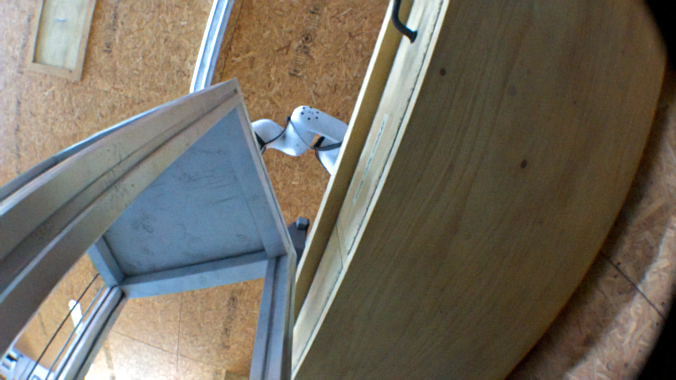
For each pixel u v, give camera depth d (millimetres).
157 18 1855
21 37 1790
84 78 1972
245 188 538
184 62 1975
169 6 1830
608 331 437
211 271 601
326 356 537
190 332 2841
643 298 375
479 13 337
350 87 2057
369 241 448
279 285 510
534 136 394
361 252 455
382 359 545
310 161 2234
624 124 382
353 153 569
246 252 628
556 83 365
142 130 211
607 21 321
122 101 2051
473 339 537
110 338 2949
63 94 2003
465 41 351
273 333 415
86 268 2588
